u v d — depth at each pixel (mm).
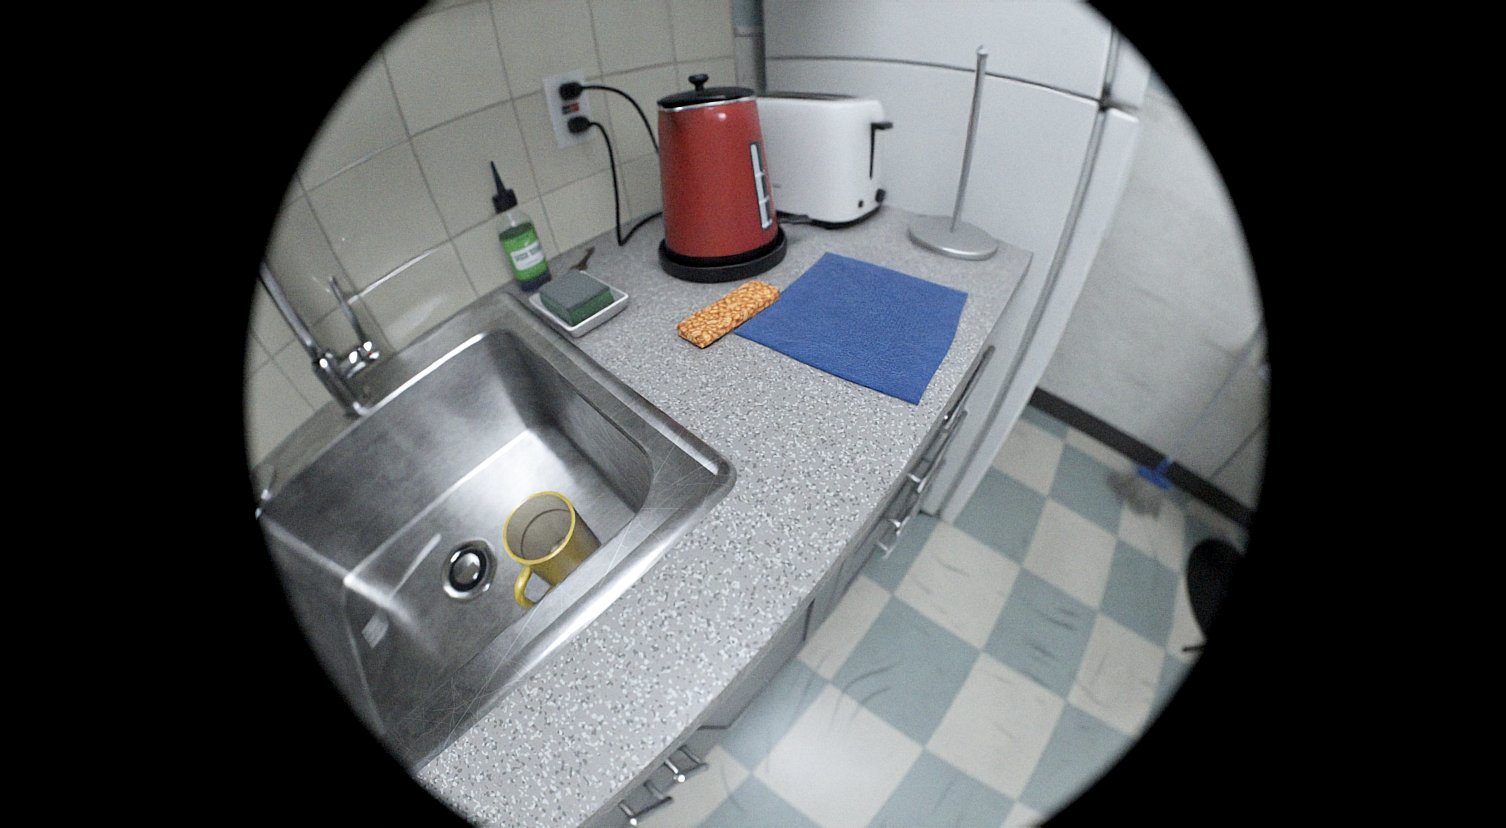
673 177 437
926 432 324
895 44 515
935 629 974
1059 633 898
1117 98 354
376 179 354
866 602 1052
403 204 398
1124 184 785
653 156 665
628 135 607
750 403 358
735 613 235
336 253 352
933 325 419
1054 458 1318
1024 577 1036
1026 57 405
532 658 209
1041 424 1434
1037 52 390
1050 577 1021
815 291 476
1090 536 1086
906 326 421
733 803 704
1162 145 696
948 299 454
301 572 320
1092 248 507
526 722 183
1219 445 949
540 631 223
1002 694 818
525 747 172
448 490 501
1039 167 496
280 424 352
